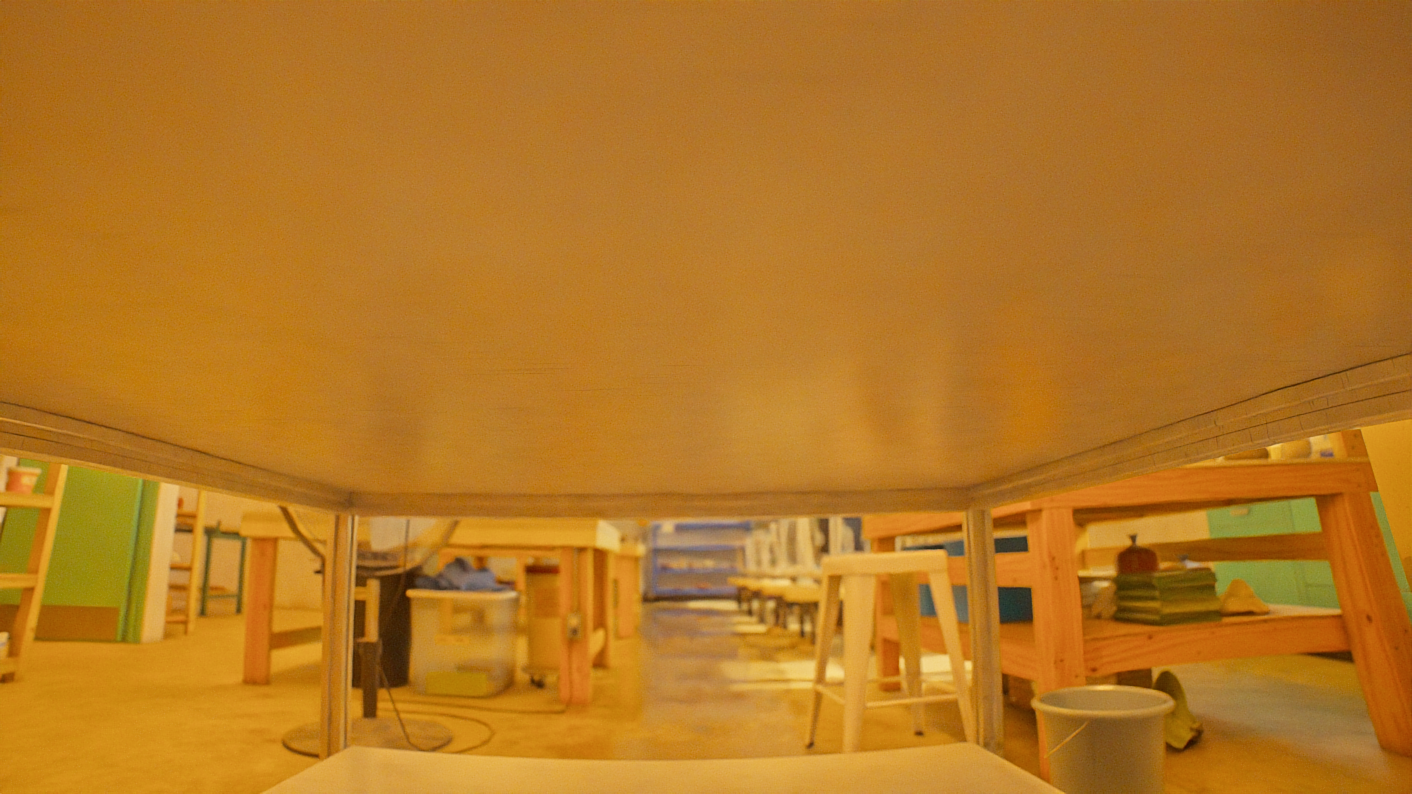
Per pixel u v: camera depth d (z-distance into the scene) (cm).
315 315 33.6
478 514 118.7
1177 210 23.2
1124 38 15.0
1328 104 16.9
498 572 1124.1
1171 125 18.2
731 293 32.3
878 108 18.6
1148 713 107.1
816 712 199.1
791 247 27.6
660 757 189.2
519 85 17.5
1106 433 70.1
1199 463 158.9
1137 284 30.3
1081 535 294.9
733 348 40.5
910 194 23.3
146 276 27.6
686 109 18.8
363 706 195.9
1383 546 154.3
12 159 18.6
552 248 27.4
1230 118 17.7
